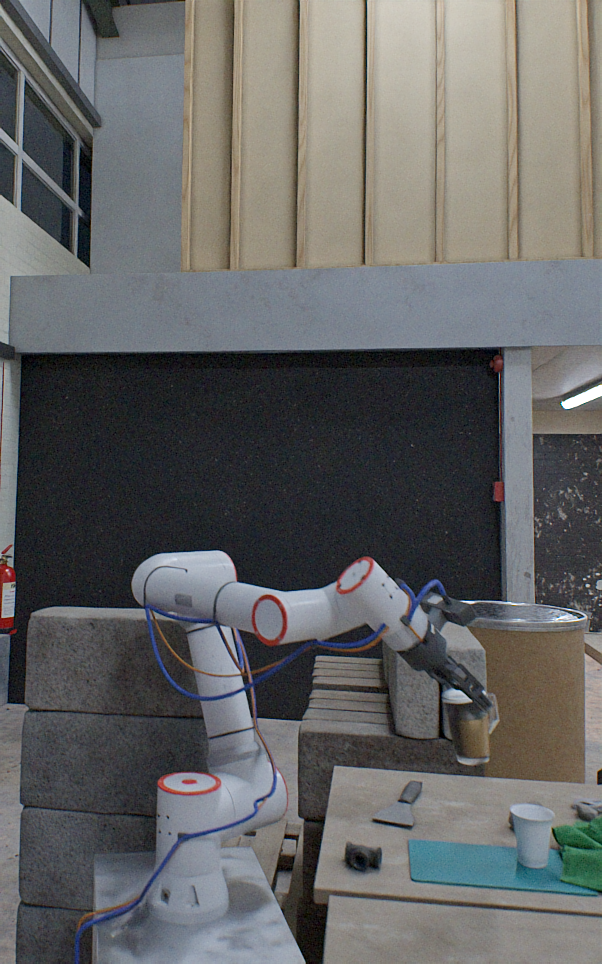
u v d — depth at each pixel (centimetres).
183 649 186.6
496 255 493.0
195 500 519.9
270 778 159.7
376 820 158.5
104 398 534.9
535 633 307.8
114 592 523.8
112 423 532.7
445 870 136.8
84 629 190.6
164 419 527.3
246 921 143.9
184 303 510.1
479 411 495.8
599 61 492.0
